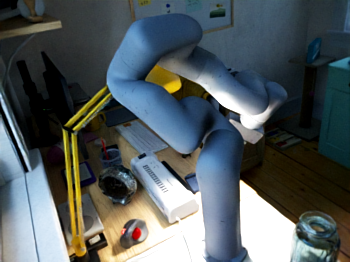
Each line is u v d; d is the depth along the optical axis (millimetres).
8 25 889
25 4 848
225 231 704
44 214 656
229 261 748
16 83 1723
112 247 877
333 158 2300
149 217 963
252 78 811
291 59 2495
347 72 1961
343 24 2356
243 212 917
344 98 2038
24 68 1312
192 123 624
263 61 2574
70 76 1851
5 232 622
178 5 2006
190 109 648
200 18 2121
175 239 857
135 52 588
